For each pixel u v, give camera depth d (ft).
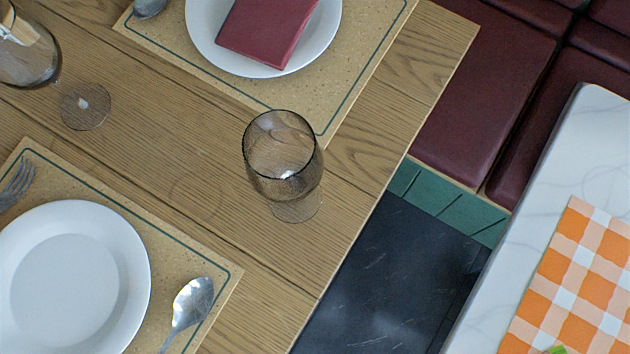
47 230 1.892
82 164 2.016
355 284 4.263
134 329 1.766
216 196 1.965
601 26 3.141
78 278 1.850
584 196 1.919
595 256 1.856
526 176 2.893
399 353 4.106
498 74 3.066
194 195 1.968
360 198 1.945
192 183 1.982
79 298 1.831
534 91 3.205
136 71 2.119
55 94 2.103
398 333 4.147
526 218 1.904
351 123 2.028
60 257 1.873
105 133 2.049
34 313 1.821
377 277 4.272
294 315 1.836
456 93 3.042
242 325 1.832
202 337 1.813
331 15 2.079
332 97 2.045
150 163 2.009
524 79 3.052
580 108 2.014
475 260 4.288
